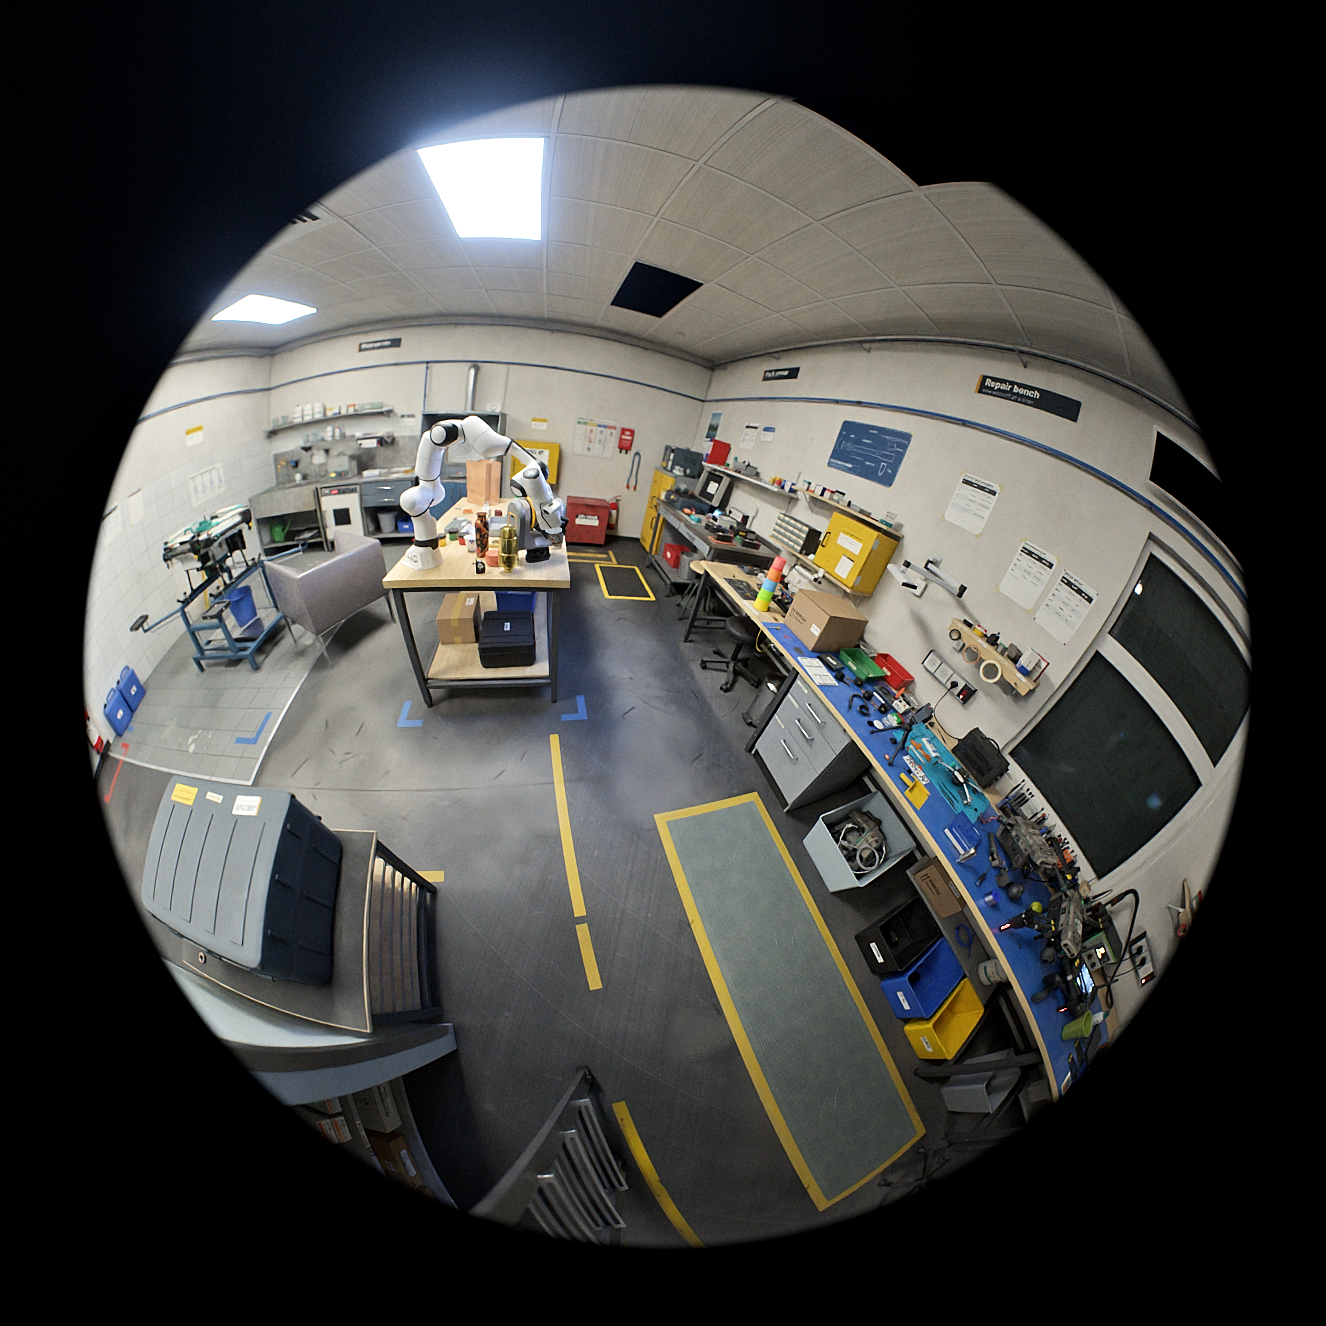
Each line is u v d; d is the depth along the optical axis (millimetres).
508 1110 408
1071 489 681
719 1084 623
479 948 875
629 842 1411
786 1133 418
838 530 1824
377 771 1271
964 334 837
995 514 1082
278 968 185
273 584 1287
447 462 3136
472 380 2606
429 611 2376
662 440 3969
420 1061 337
